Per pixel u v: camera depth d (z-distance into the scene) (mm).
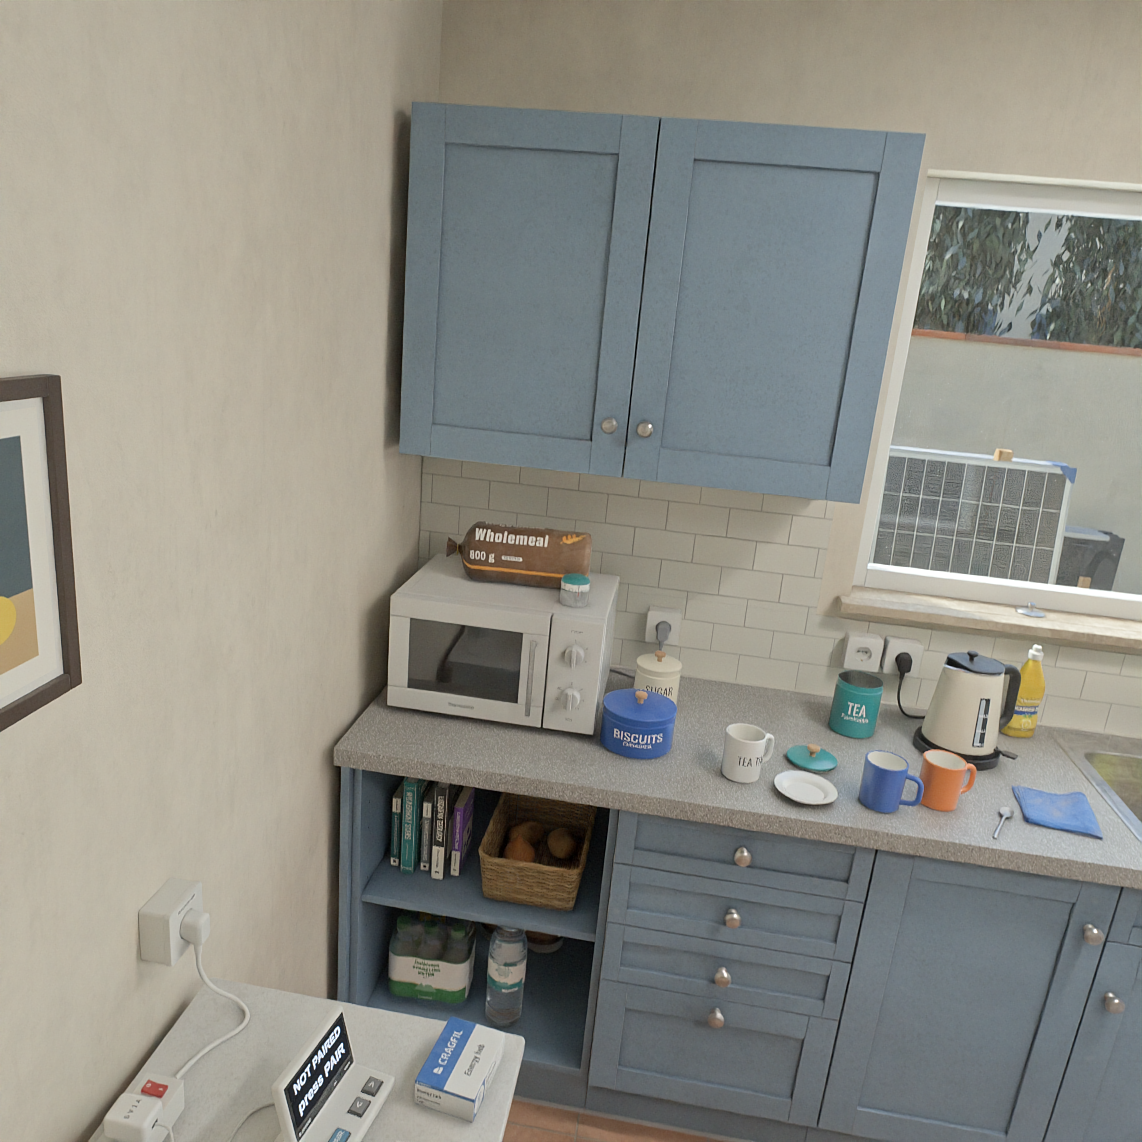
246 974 1578
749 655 2272
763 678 2283
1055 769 1969
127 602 1093
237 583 1369
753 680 2289
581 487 2222
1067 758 2027
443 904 1958
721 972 1818
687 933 1833
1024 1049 1798
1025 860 1639
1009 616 2151
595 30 1954
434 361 1878
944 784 1733
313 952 1911
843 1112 1893
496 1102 1205
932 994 1795
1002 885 1702
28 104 837
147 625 1141
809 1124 1915
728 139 1681
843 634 2222
